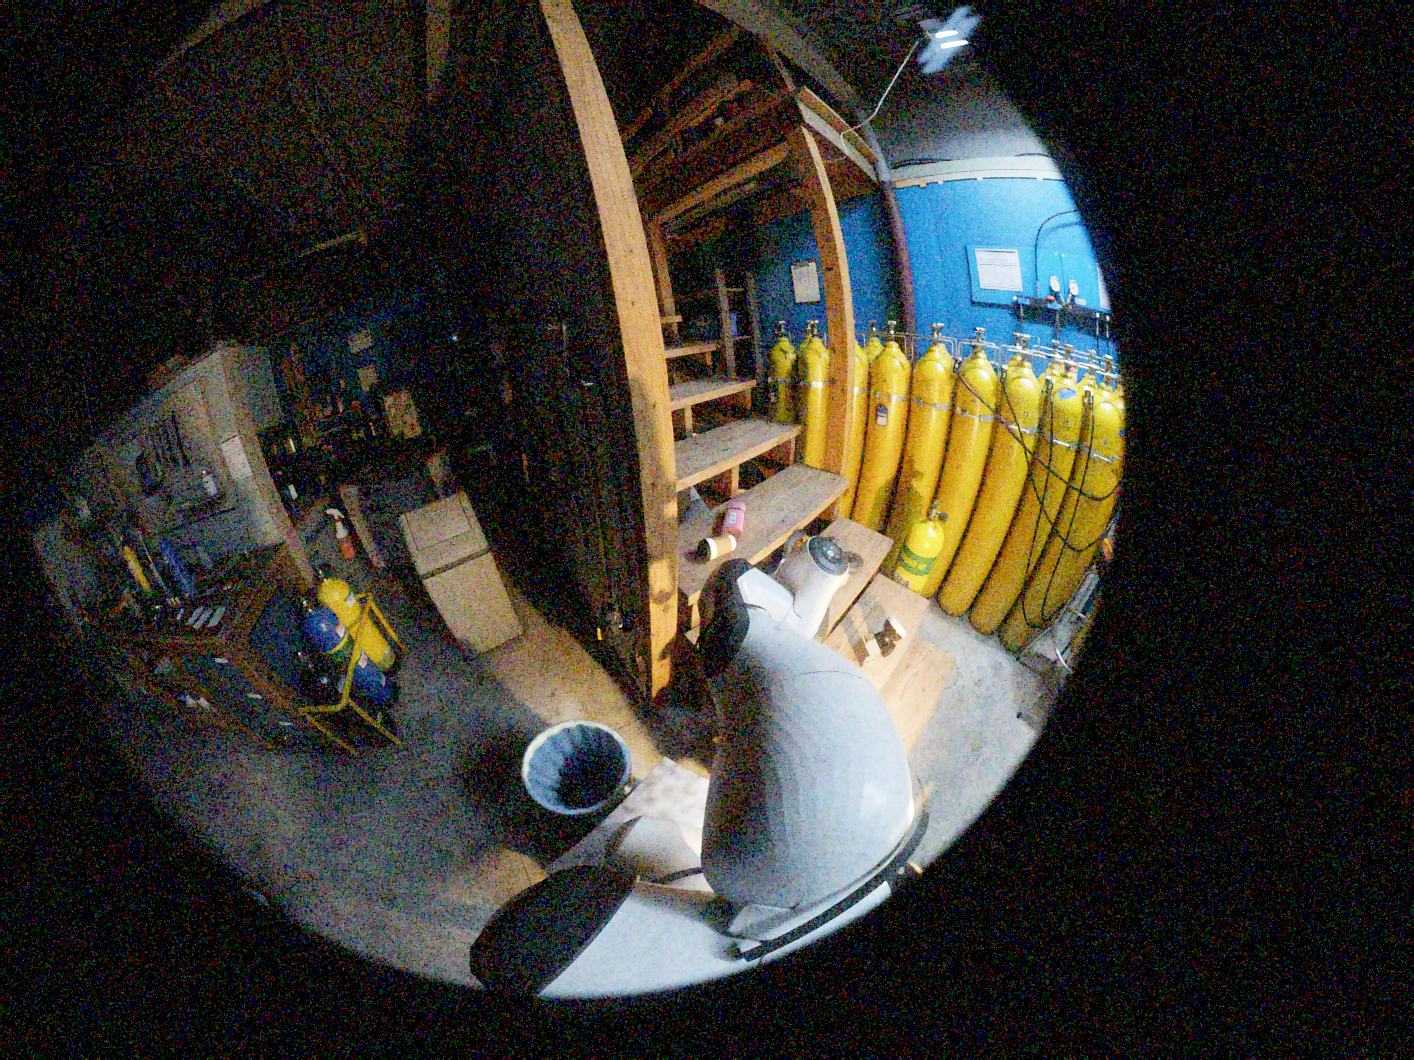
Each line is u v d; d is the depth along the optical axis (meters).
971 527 0.592
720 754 0.095
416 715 0.987
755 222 1.814
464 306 3.361
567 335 0.686
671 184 1.376
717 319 2.170
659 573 0.695
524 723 0.970
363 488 1.983
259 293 2.465
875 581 0.780
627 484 0.661
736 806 0.052
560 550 1.942
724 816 0.051
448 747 0.842
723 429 1.288
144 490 0.546
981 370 0.496
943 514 0.573
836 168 0.948
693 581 0.748
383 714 0.888
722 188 1.151
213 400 0.772
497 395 3.453
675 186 1.357
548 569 2.000
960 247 0.541
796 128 0.604
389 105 1.003
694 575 0.768
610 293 0.518
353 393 3.133
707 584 0.351
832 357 0.922
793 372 1.599
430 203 2.475
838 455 0.990
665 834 0.150
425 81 0.921
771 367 1.698
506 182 0.922
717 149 0.991
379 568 2.198
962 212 0.427
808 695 0.089
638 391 0.562
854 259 1.248
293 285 2.642
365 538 2.129
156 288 0.934
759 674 0.137
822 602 0.263
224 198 0.873
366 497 2.005
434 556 1.194
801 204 1.370
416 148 1.571
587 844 0.275
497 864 0.356
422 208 2.556
